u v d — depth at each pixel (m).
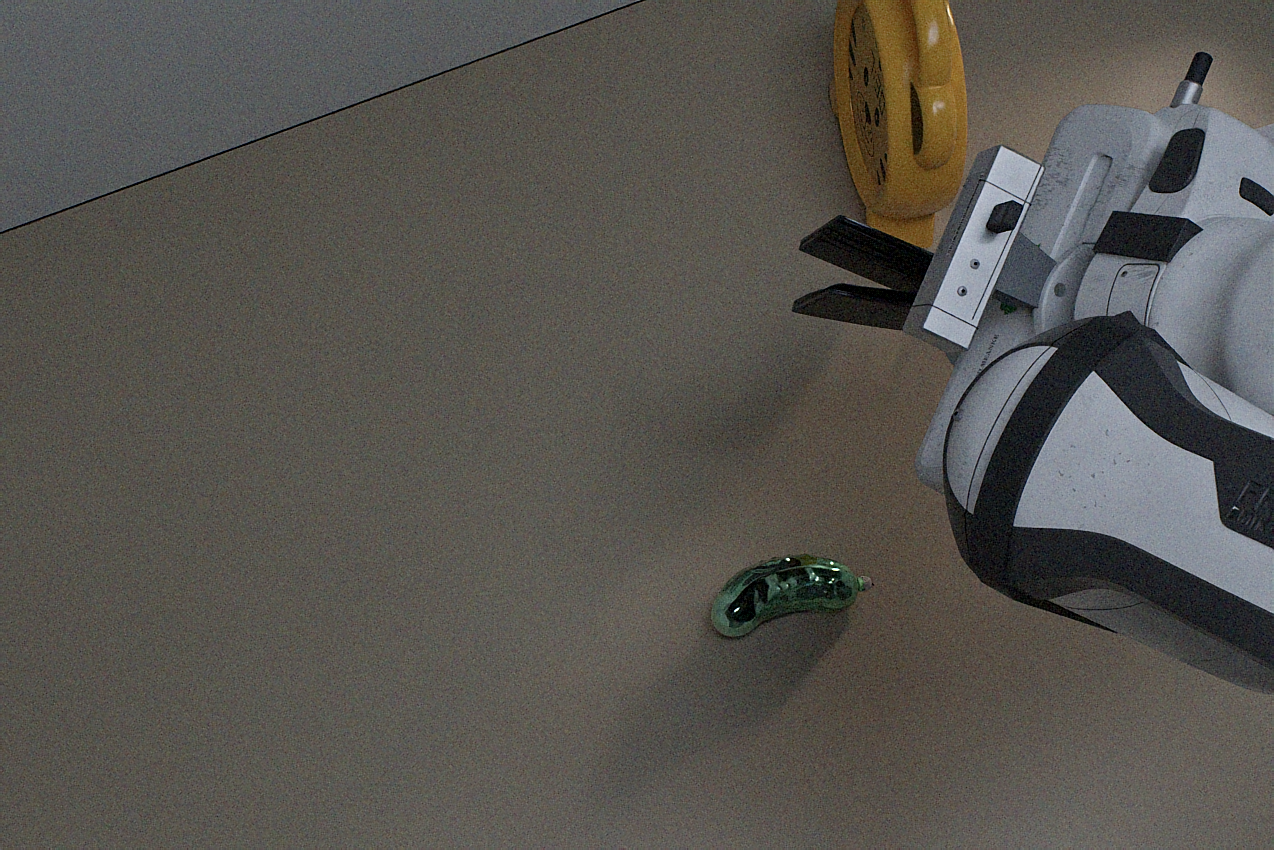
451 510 1.058
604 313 1.119
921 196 1.049
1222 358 0.578
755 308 1.119
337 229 1.151
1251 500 0.447
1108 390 0.500
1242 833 0.963
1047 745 0.987
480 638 1.021
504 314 1.120
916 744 0.988
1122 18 1.219
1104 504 0.485
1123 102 1.187
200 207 1.160
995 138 1.175
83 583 1.041
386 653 1.018
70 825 0.975
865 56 1.080
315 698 1.006
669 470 1.068
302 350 1.110
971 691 1.002
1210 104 1.185
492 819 0.973
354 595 1.034
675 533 1.049
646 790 0.979
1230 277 0.582
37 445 1.083
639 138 1.180
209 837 0.971
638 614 1.026
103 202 1.164
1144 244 0.625
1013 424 0.511
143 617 1.030
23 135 1.077
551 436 1.080
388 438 1.081
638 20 1.225
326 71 1.150
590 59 1.211
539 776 0.983
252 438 1.082
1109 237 0.646
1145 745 0.986
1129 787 0.975
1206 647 0.544
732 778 0.981
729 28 1.221
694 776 0.982
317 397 1.095
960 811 0.971
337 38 1.125
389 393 1.095
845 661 1.011
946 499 0.548
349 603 1.032
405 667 1.014
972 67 1.202
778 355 1.103
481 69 1.208
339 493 1.065
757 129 1.182
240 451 1.078
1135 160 0.695
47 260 1.144
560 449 1.076
